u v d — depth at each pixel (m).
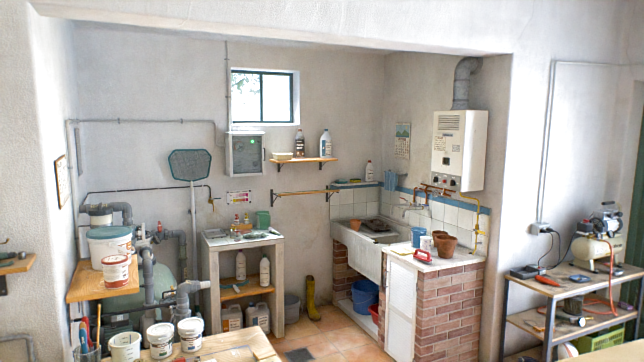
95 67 2.959
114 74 3.017
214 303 3.156
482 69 2.885
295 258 3.864
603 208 3.301
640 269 3.015
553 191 3.018
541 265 3.080
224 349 1.918
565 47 2.852
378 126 4.047
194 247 3.381
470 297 2.933
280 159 3.494
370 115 3.990
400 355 3.037
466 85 2.877
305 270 3.930
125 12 1.699
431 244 3.226
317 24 2.056
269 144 3.596
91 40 2.926
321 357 3.163
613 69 3.108
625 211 3.258
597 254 2.926
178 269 3.417
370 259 3.305
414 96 3.586
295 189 3.764
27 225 1.654
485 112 2.841
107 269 1.915
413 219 3.677
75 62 2.898
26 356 1.720
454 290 2.855
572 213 3.152
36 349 1.732
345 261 3.997
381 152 4.102
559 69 2.857
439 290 2.794
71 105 2.545
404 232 3.721
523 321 2.883
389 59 3.889
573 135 3.024
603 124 3.154
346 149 3.933
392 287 3.078
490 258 2.924
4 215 1.616
